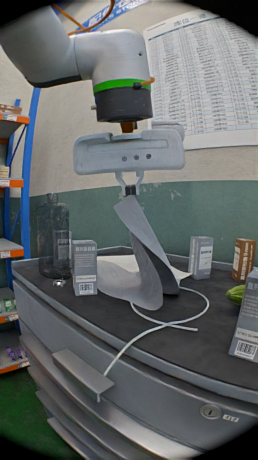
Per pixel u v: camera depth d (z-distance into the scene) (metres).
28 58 0.209
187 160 0.618
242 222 0.514
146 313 0.305
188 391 0.171
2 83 1.189
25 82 1.332
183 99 0.592
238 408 0.126
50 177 1.222
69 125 1.065
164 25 0.567
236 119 0.482
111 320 0.282
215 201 0.568
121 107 0.290
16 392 0.911
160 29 0.586
